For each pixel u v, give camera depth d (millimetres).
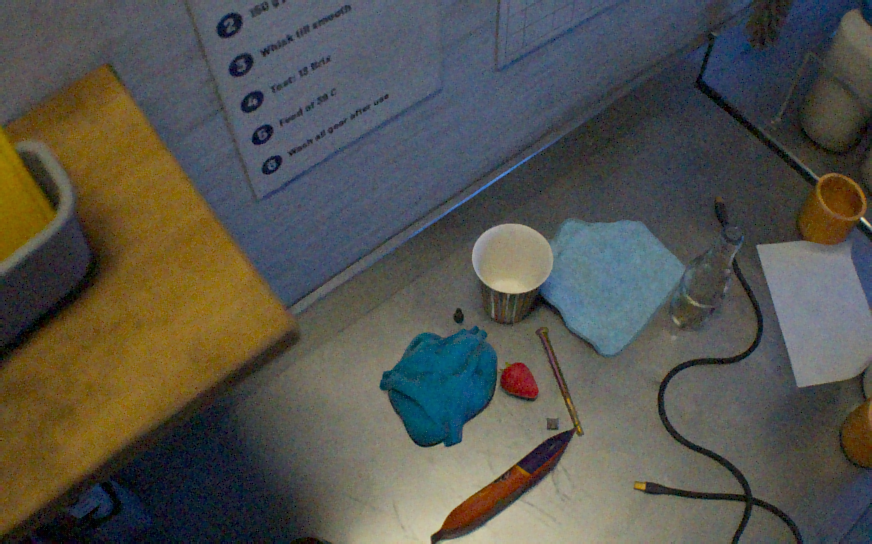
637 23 895
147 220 378
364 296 894
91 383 332
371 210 805
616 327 912
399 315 929
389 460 839
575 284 934
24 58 398
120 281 359
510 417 864
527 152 927
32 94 421
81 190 388
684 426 855
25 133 411
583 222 977
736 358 889
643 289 940
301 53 567
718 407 866
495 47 738
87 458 313
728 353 901
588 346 908
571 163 1019
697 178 1033
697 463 832
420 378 845
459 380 828
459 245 968
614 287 935
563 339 913
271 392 878
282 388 881
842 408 860
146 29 452
